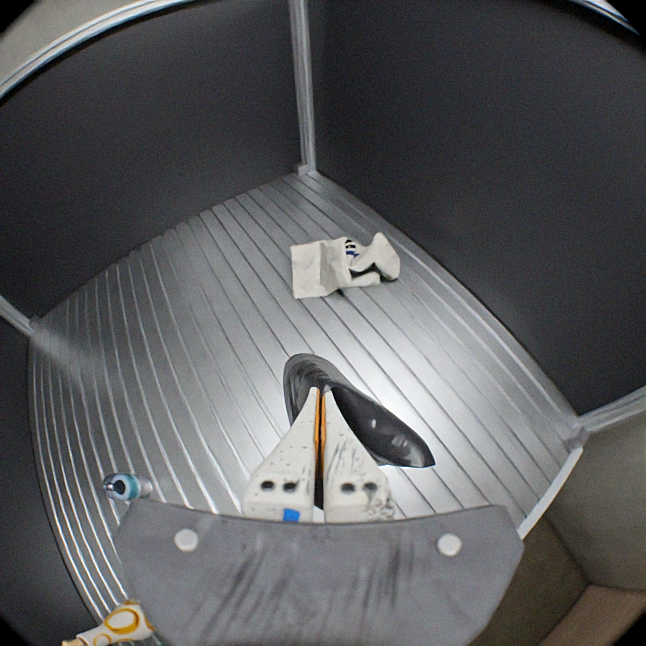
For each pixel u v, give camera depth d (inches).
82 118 14.75
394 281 25.77
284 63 22.54
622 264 9.93
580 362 16.00
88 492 15.76
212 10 13.16
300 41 19.77
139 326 24.33
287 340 22.99
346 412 5.71
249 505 2.48
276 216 31.50
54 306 26.54
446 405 19.56
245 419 20.16
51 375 21.85
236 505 16.51
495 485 15.94
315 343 22.76
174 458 18.04
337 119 26.50
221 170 30.30
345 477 2.84
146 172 24.35
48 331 24.68
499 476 16.25
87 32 7.38
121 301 26.42
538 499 14.81
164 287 27.33
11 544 6.91
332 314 24.17
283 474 2.87
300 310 24.45
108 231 26.19
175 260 28.71
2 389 15.93
